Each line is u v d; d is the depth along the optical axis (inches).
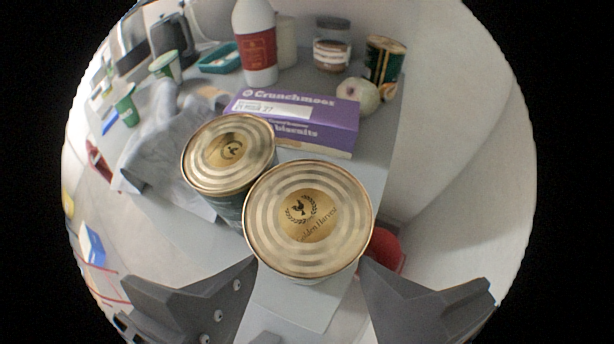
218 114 13.78
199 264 8.51
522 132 7.41
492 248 10.07
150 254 40.88
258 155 5.76
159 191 10.41
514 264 5.07
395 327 2.30
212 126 6.54
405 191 33.50
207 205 10.06
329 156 11.69
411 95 19.49
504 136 11.70
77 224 41.39
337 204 4.91
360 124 13.06
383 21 13.77
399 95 15.10
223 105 14.39
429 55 14.30
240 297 3.42
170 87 12.57
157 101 13.26
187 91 16.68
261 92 11.47
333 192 5.07
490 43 6.74
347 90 11.67
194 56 20.39
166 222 9.66
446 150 22.17
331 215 4.77
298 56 18.93
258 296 7.80
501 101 11.21
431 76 16.09
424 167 26.84
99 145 14.25
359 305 35.36
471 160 19.96
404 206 37.13
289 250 4.35
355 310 34.81
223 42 23.99
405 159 27.84
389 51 10.40
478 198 15.96
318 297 7.74
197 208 9.99
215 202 5.72
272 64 14.15
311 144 11.26
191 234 9.34
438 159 24.14
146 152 8.81
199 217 9.86
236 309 3.19
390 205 39.31
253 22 10.35
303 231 4.58
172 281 37.65
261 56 12.99
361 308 34.93
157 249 41.86
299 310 7.44
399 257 30.83
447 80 15.14
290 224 4.68
